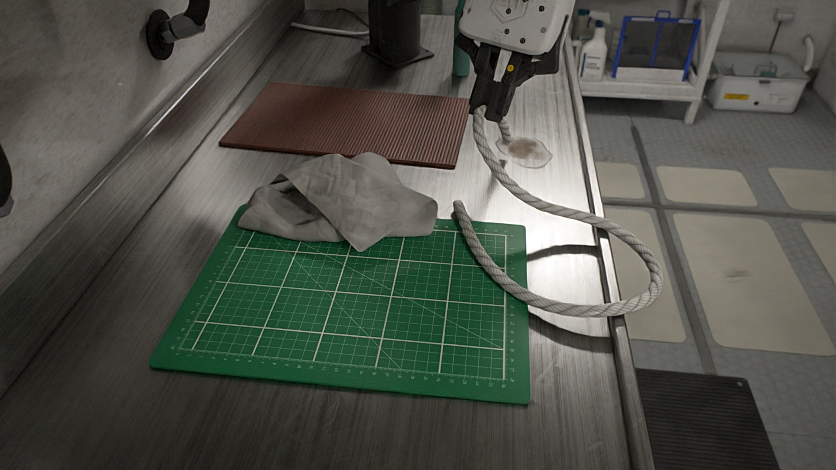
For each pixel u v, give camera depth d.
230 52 0.836
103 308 0.545
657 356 1.619
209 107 0.785
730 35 2.799
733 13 2.740
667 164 2.357
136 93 0.647
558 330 0.526
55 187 0.535
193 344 0.508
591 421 0.456
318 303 0.546
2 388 0.469
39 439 0.442
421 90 0.888
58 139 0.534
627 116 2.659
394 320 0.530
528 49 0.598
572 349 0.510
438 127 0.794
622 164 2.353
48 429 0.449
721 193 2.203
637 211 2.117
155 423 0.453
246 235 0.621
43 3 0.504
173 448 0.437
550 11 0.586
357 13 1.139
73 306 0.547
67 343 0.513
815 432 1.442
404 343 0.510
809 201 2.167
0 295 0.460
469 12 0.627
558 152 0.755
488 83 0.646
